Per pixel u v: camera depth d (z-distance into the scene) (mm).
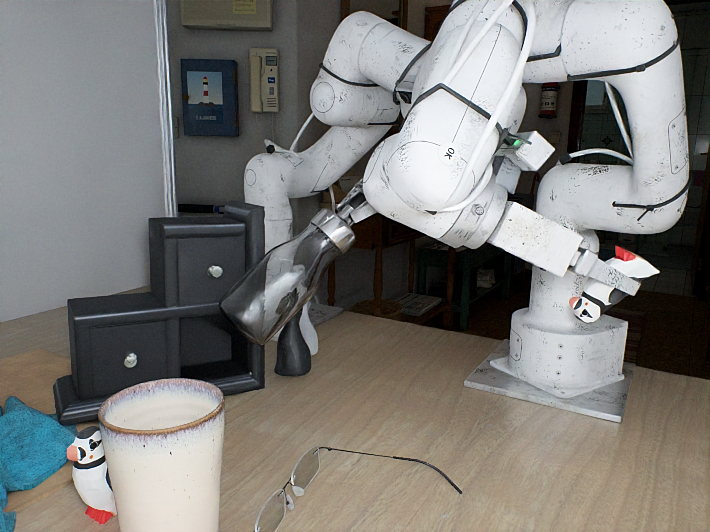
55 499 494
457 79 438
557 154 4336
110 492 464
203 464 400
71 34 1002
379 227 2293
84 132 1046
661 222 625
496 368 781
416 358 835
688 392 737
